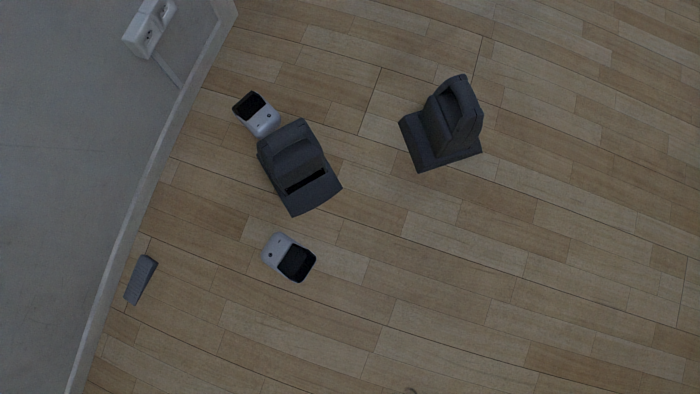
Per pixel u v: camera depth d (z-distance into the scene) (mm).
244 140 942
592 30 1008
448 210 902
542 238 886
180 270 878
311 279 873
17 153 498
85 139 640
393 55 987
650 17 1023
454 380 822
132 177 830
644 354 820
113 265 830
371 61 983
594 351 827
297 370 831
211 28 936
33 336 628
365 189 914
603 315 844
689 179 913
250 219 902
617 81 974
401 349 839
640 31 1011
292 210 887
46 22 471
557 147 933
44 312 646
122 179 794
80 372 789
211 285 871
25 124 497
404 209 904
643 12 1026
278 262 839
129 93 721
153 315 857
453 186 914
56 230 630
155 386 822
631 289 855
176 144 942
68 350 747
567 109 955
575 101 960
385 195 911
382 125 946
